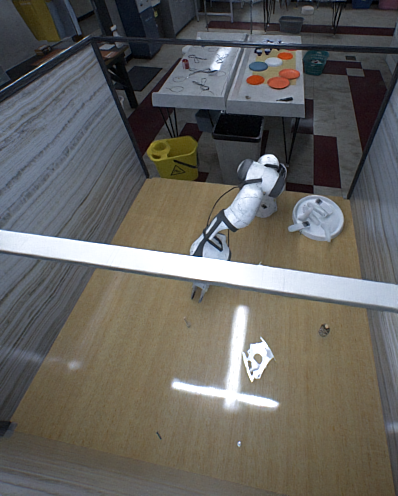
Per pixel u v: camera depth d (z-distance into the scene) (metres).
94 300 1.336
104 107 1.406
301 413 1.030
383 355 1.064
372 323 1.201
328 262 1.458
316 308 1.295
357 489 0.895
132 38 1.221
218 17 7.434
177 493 0.611
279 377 1.109
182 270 0.428
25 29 3.311
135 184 1.781
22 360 1.059
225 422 1.015
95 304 1.323
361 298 0.394
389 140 1.196
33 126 1.016
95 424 1.017
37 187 1.056
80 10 7.335
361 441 0.974
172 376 1.117
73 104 1.198
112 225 1.568
